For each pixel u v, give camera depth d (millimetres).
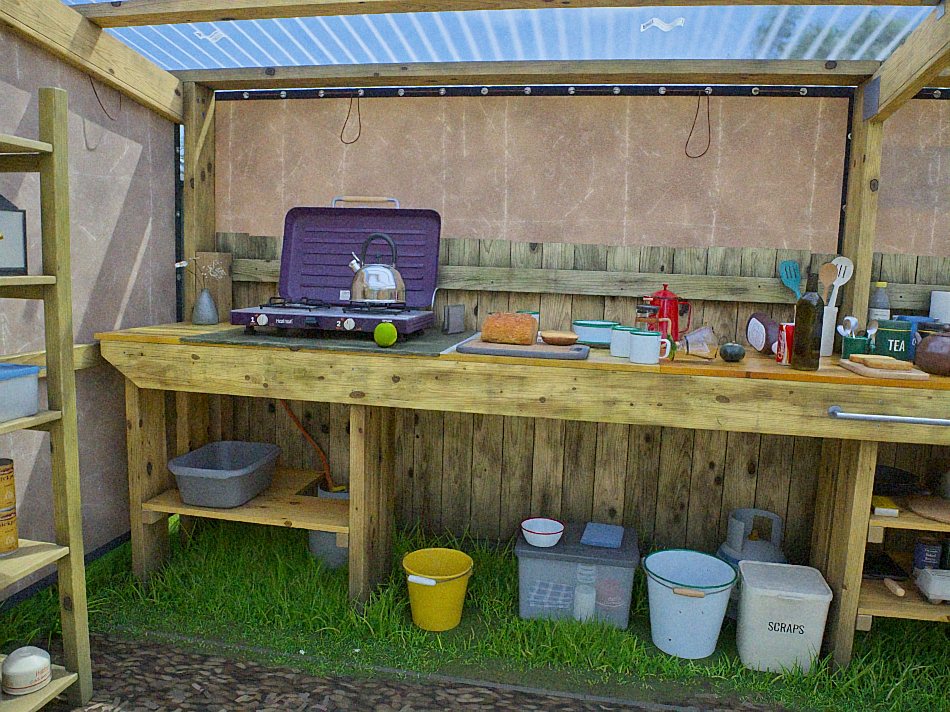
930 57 1752
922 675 1966
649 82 2401
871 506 1939
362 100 2658
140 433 2272
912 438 1791
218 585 2354
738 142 2433
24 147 1493
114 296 2368
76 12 2035
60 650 1991
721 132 2439
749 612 2008
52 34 1952
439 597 2169
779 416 1847
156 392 2346
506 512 2712
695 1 1809
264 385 2109
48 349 1627
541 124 2549
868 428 1809
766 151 2420
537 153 2564
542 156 2562
